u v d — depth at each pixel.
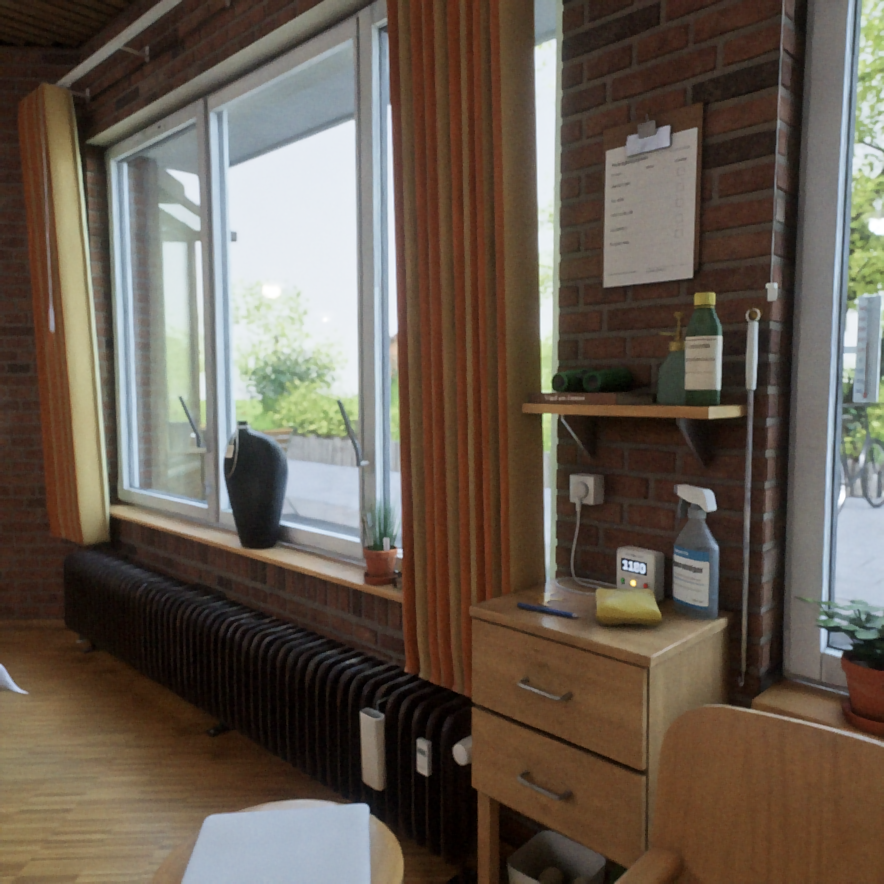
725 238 1.475
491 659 1.499
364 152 2.355
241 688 2.443
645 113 1.581
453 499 1.765
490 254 1.633
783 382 1.482
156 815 2.186
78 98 3.663
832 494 1.475
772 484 1.480
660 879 0.887
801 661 1.505
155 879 0.975
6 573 3.832
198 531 3.086
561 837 1.708
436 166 1.717
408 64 1.747
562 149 1.735
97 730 2.721
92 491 3.520
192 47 2.897
